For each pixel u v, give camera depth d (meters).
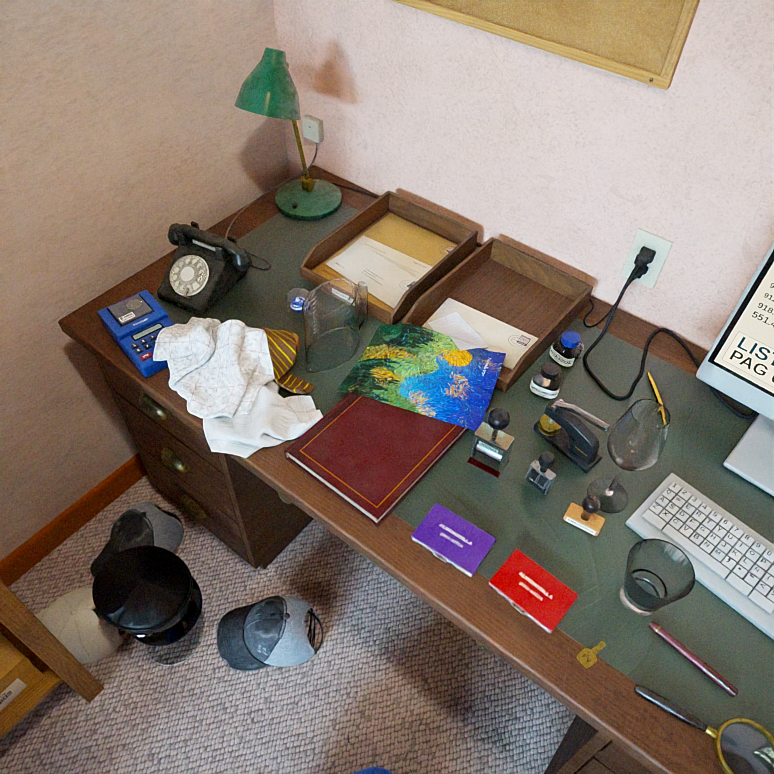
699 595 1.040
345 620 1.761
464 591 1.035
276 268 1.525
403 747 1.569
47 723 1.583
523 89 1.305
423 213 1.602
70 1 1.208
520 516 1.123
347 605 1.788
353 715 1.611
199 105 1.546
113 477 1.930
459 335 1.385
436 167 1.560
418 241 1.590
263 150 1.784
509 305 1.455
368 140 1.643
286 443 1.209
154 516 1.801
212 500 1.629
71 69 1.269
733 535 1.084
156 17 1.355
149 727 1.583
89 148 1.378
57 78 1.256
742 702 0.939
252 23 1.553
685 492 1.131
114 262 1.572
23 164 1.285
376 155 1.657
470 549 1.065
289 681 1.658
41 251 1.406
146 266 1.656
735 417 1.274
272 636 1.600
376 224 1.629
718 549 1.072
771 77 1.034
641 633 0.999
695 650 0.985
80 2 1.222
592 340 1.400
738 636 1.000
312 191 1.671
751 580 1.035
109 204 1.483
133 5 1.305
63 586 1.802
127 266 1.608
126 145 1.444
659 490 1.142
